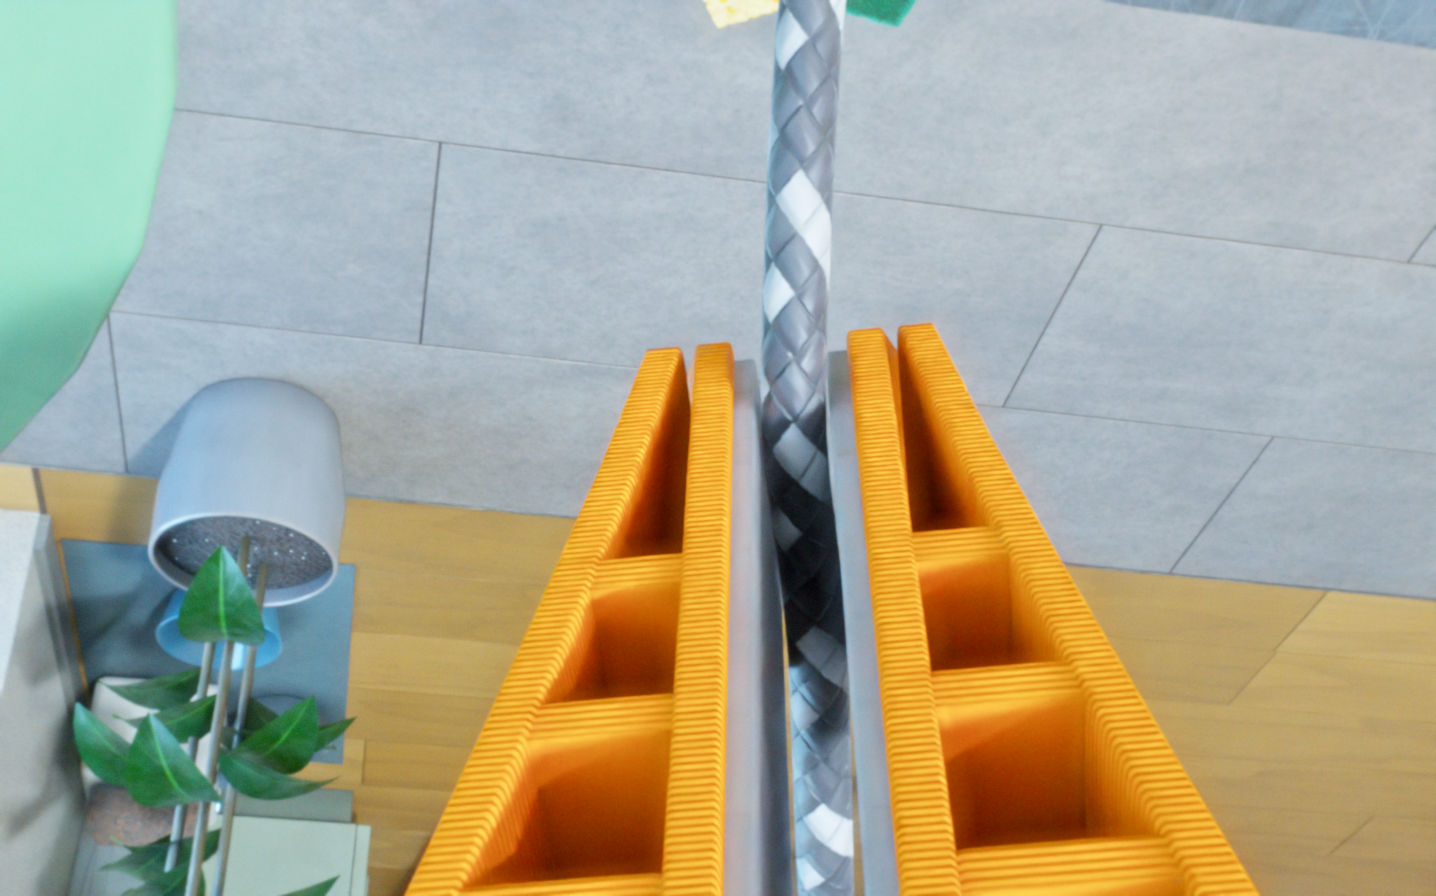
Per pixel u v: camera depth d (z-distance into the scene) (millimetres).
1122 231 1806
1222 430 2086
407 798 2904
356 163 1726
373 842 3048
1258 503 2208
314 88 1647
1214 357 1973
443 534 2262
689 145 1707
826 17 82
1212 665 2545
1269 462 2136
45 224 113
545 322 1922
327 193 1760
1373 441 2102
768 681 76
